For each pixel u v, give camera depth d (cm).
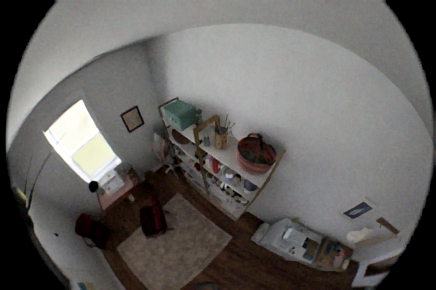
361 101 36.3
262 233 171.2
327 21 13.8
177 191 252.7
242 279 122.8
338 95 46.3
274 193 136.7
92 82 99.2
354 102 40.2
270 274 123.6
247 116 103.0
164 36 105.3
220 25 66.2
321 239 103.9
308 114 66.6
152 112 213.8
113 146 169.8
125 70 134.3
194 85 124.1
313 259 88.8
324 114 58.5
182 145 158.6
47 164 54.2
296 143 84.1
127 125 180.0
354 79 34.2
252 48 65.7
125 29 27.8
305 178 93.4
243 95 93.5
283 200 132.1
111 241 139.0
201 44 86.8
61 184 81.6
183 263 144.0
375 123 32.8
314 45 40.8
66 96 69.9
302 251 99.4
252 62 72.3
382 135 30.1
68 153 102.0
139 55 138.5
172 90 159.4
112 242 138.3
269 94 78.6
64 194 86.1
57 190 71.3
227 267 143.0
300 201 112.1
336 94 47.0
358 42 12.9
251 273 130.8
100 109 128.1
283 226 132.3
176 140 158.8
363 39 9.0
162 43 114.7
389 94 18.2
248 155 102.2
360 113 39.5
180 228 195.1
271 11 23.3
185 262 146.0
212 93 114.2
